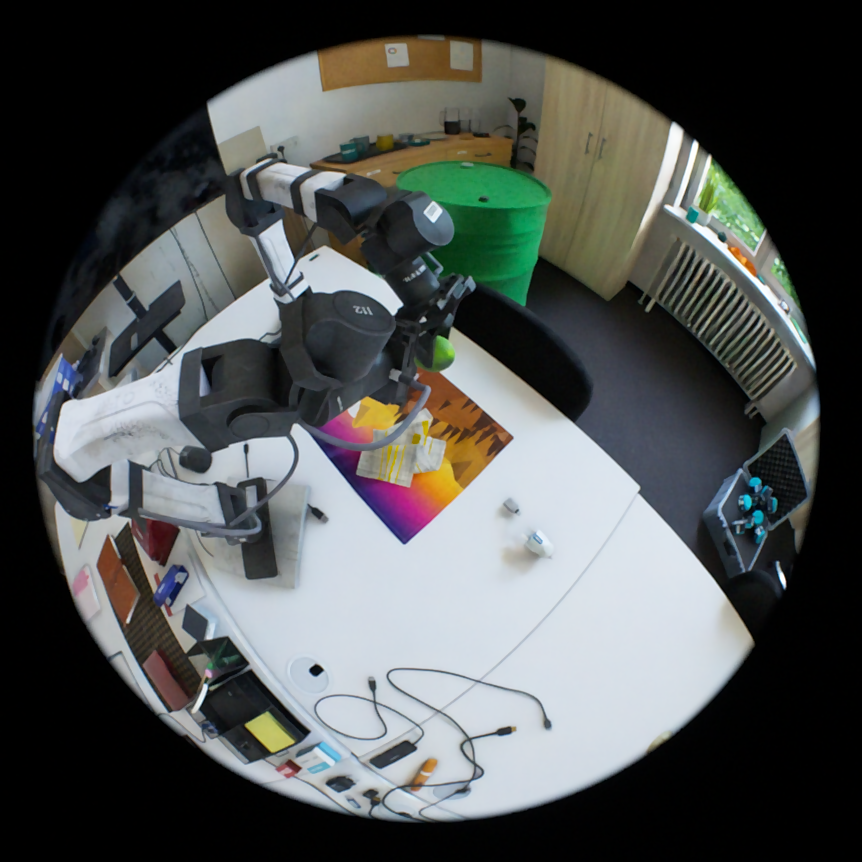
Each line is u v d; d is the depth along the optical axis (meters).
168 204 0.591
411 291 0.366
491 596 0.477
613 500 0.539
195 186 0.623
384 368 0.314
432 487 0.566
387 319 0.230
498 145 1.303
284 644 0.436
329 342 0.210
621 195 1.152
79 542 0.449
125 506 0.224
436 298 0.355
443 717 0.379
